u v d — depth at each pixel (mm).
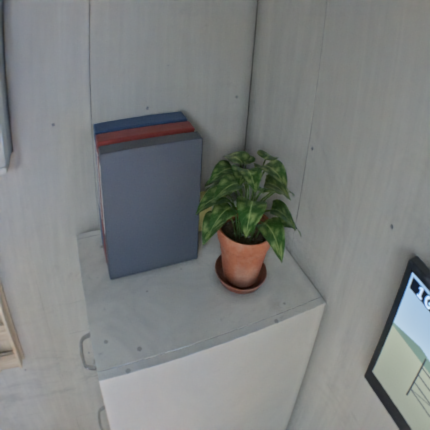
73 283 1203
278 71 1010
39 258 1100
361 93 723
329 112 836
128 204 860
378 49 649
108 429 1649
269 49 1033
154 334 820
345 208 833
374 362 699
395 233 689
